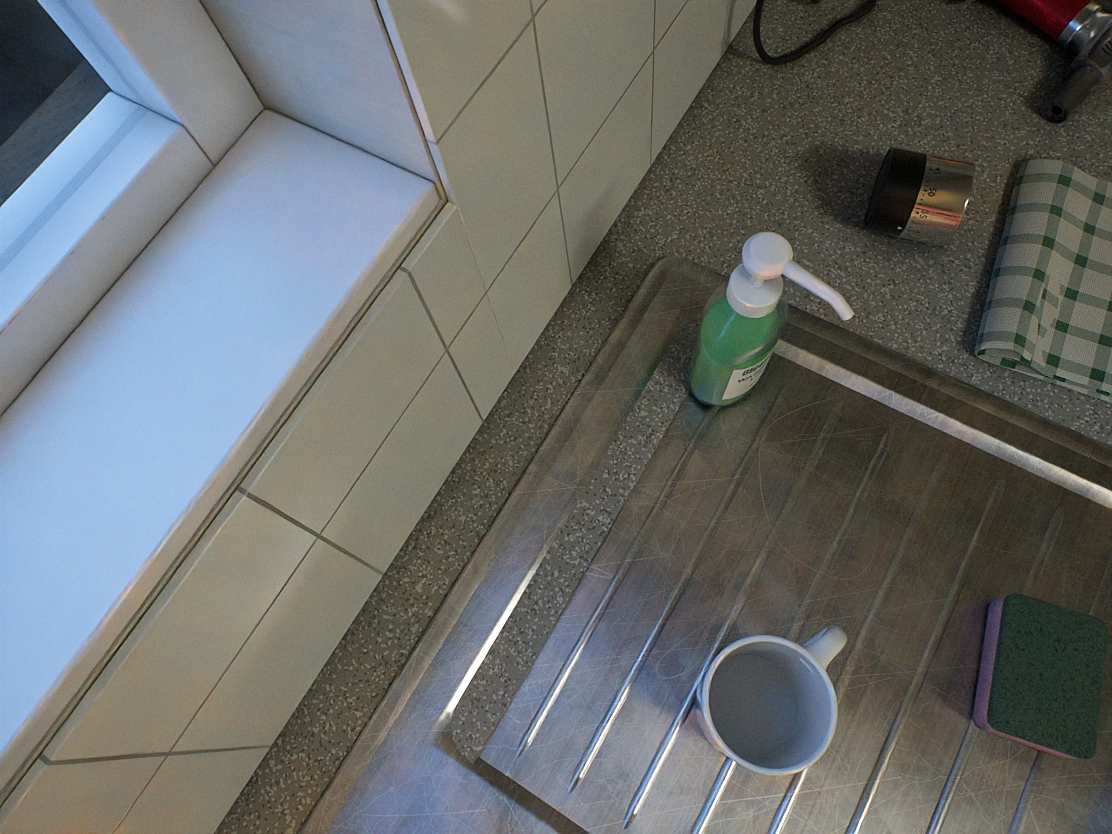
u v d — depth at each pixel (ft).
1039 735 1.650
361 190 1.437
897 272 2.192
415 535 2.065
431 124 1.285
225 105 1.462
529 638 1.936
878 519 1.961
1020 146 2.299
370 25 1.118
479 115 1.402
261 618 1.558
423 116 1.269
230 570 1.377
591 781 1.814
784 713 1.795
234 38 1.377
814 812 1.741
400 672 1.931
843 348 2.118
